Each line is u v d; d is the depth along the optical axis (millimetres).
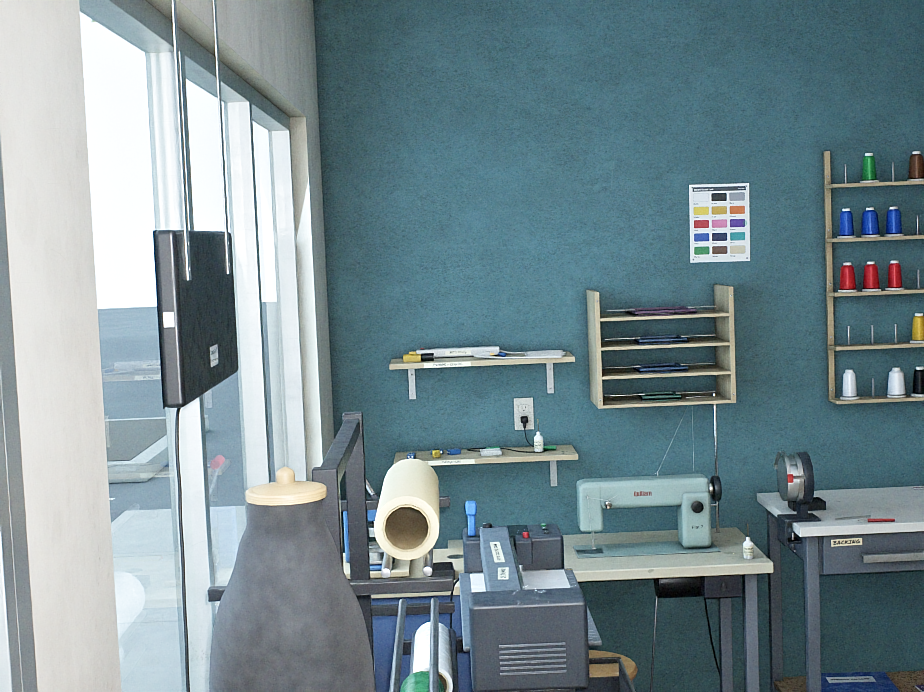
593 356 4798
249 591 1631
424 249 4920
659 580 4742
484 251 4924
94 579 1562
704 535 4627
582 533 5010
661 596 4766
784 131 4908
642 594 5032
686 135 4904
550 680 2897
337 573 1685
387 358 4948
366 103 4876
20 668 1246
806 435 4996
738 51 4883
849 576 5039
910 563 4400
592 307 4764
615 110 4892
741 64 4887
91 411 1581
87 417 1562
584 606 2887
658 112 4896
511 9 4859
